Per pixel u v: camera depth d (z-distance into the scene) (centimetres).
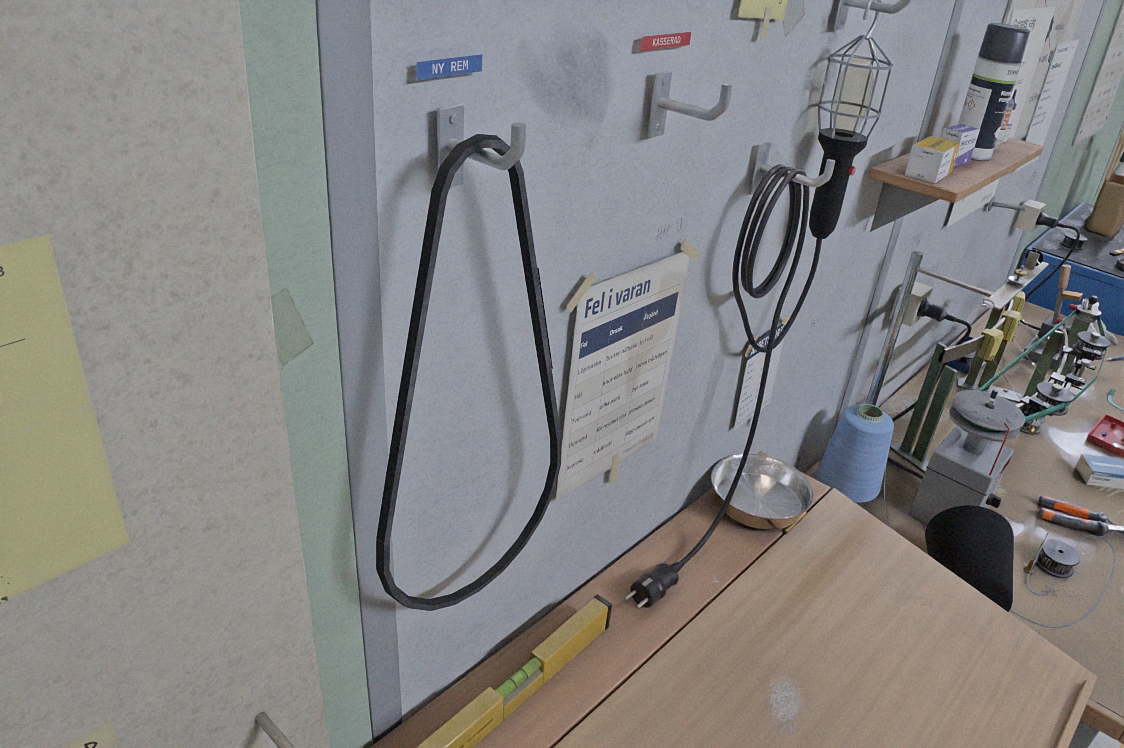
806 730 93.7
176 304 47.5
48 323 42.3
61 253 41.4
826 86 102.2
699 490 124.8
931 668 104.2
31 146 38.3
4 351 41.1
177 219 45.4
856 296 142.7
